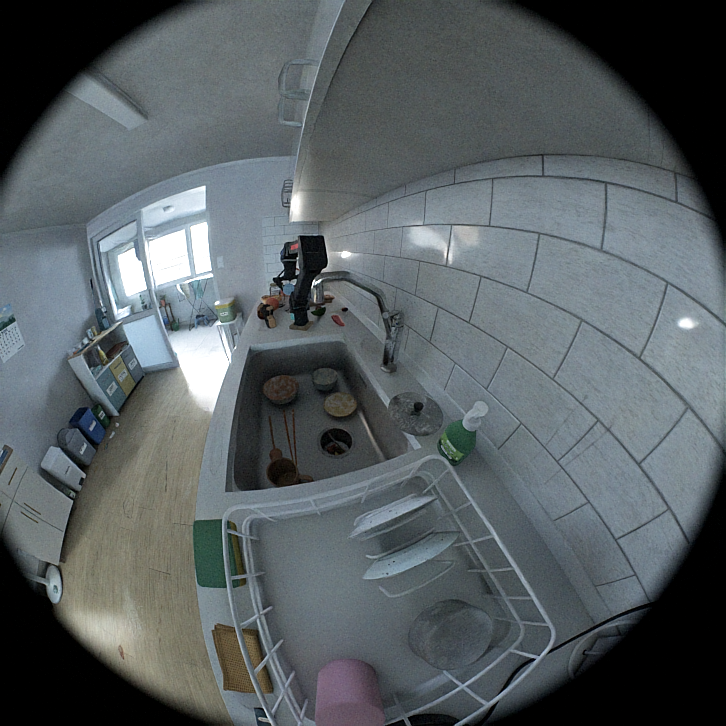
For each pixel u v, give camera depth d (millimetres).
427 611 80
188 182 878
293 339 729
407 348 570
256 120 490
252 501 231
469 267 296
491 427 292
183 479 800
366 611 94
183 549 417
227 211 1244
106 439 720
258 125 549
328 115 119
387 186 419
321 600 108
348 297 1053
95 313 830
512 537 145
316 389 775
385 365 557
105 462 553
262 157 1025
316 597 111
